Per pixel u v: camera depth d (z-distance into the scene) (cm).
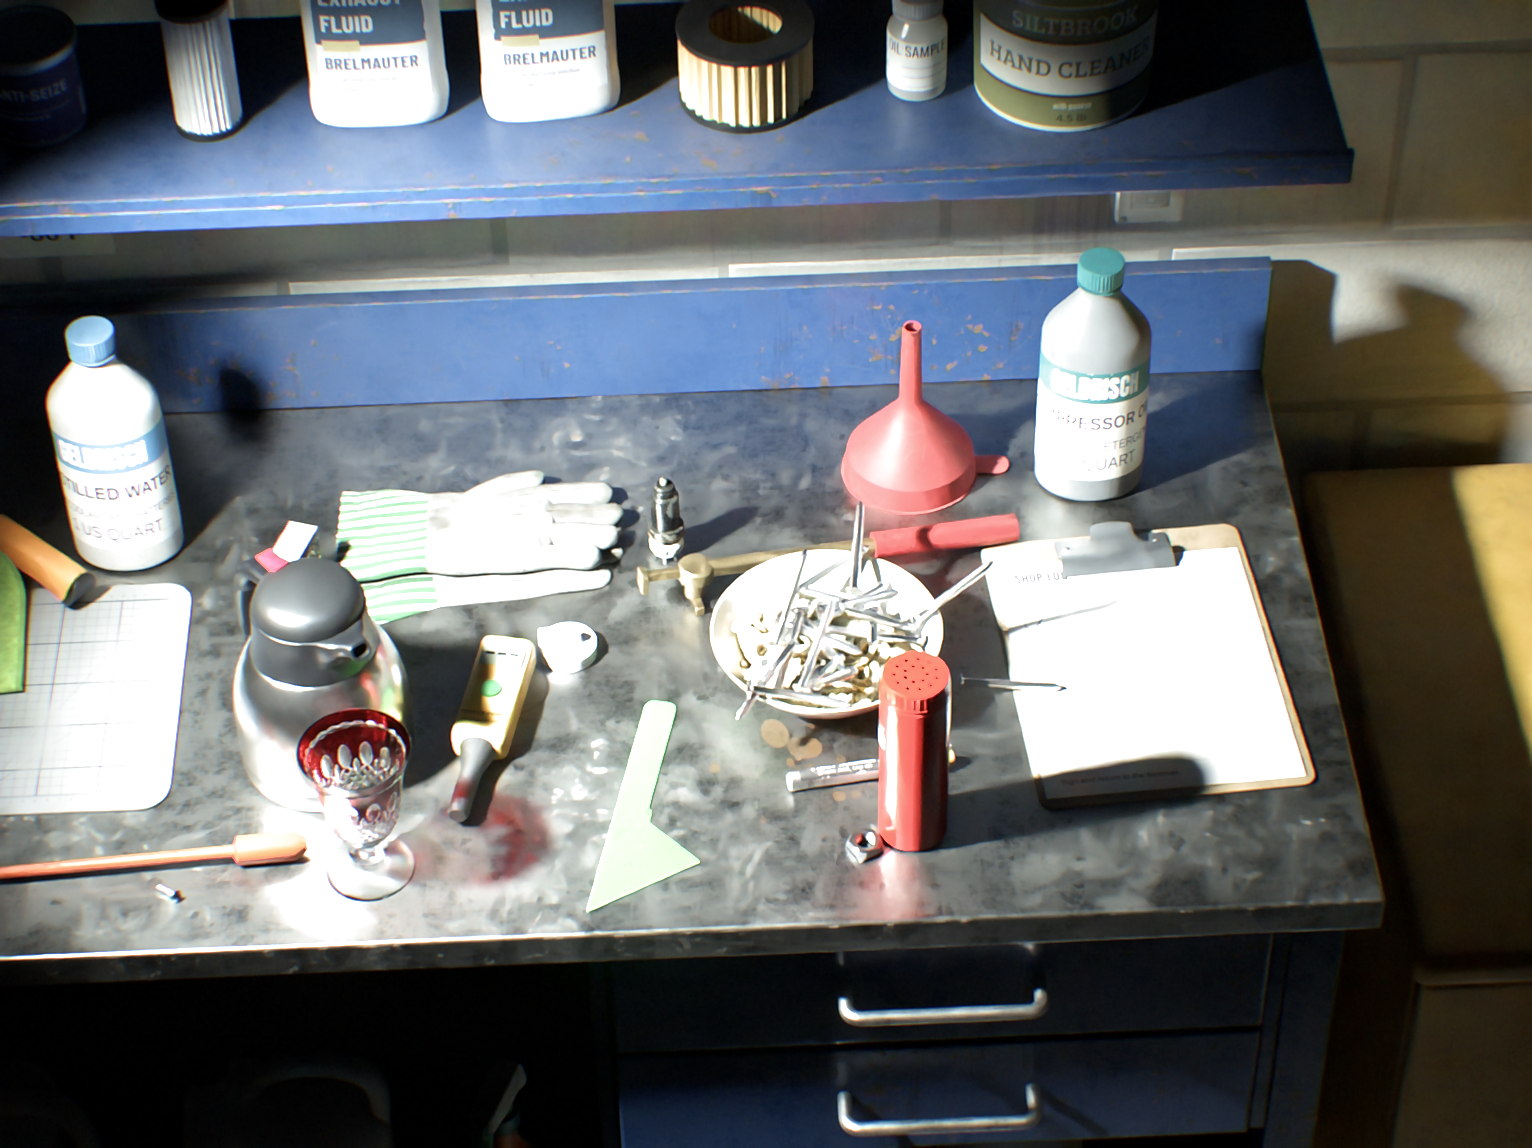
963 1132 294.2
